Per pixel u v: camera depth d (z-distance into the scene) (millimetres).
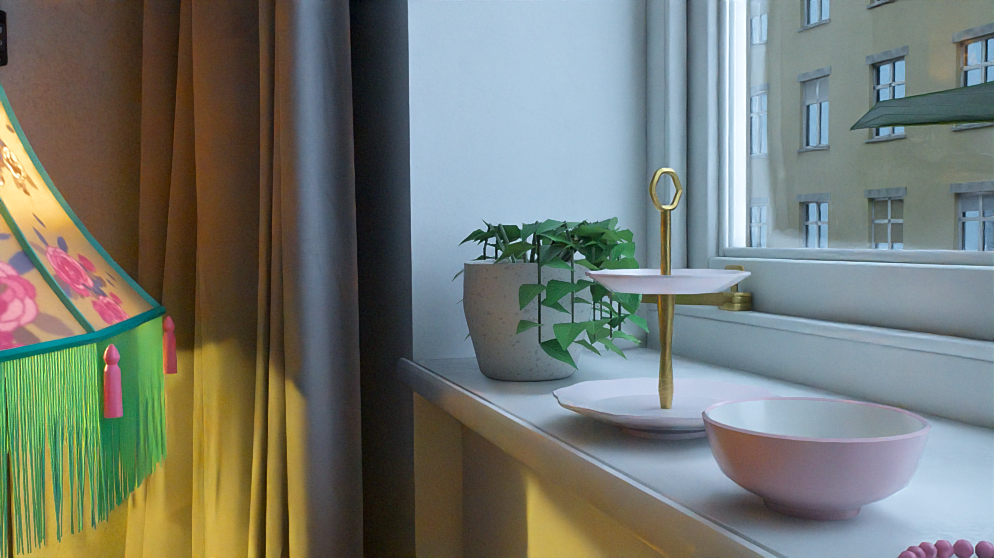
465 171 1098
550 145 1132
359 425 891
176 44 1228
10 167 850
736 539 439
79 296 808
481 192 1106
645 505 514
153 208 1219
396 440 1182
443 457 1104
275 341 922
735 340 993
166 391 1177
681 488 528
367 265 1338
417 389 1011
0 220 772
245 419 1052
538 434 677
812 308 911
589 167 1151
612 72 1156
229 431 1049
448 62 1086
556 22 1128
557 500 829
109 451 790
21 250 771
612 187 1162
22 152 893
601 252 892
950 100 352
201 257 1066
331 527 898
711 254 1093
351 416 905
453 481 1109
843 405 532
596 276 658
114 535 1368
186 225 1182
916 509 484
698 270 729
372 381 1323
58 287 767
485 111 1103
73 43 1297
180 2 1230
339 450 905
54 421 738
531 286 858
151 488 1178
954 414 712
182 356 1182
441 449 1102
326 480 893
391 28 1152
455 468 1109
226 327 1050
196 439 1138
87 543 1328
